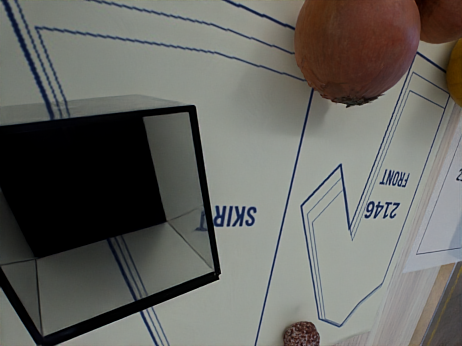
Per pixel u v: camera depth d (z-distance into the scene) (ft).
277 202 0.833
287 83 0.706
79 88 0.487
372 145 0.967
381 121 0.947
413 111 1.019
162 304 0.748
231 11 0.574
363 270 1.237
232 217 0.768
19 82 0.441
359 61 0.539
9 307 0.552
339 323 1.295
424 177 1.229
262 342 1.040
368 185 1.036
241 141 0.698
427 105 1.052
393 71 0.571
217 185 0.708
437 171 1.273
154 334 0.769
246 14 0.592
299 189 0.861
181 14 0.528
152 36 0.517
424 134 1.110
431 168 1.235
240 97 0.655
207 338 0.883
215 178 0.698
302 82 0.728
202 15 0.548
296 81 0.718
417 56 0.924
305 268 1.016
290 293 1.023
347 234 1.077
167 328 0.786
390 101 0.934
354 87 0.591
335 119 0.835
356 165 0.960
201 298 0.812
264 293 0.948
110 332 0.695
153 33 0.516
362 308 1.362
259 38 0.626
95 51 0.480
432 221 1.427
